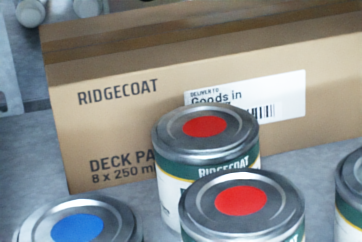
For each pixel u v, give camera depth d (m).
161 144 0.527
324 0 0.656
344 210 0.458
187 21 0.642
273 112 0.610
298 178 0.598
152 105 0.581
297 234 0.436
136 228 0.446
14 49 0.873
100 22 0.658
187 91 0.582
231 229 0.426
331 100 0.617
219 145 0.505
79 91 0.562
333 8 0.639
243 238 0.427
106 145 0.589
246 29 0.616
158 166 0.530
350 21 0.613
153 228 0.559
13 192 0.616
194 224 0.445
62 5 0.986
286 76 0.596
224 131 0.523
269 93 0.600
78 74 0.570
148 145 0.598
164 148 0.514
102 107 0.572
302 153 0.629
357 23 0.608
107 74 0.566
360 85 0.616
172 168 0.514
